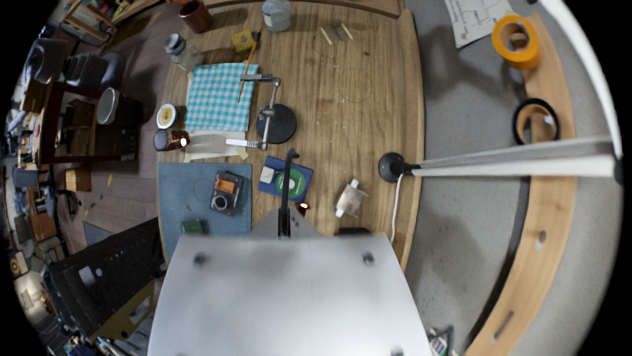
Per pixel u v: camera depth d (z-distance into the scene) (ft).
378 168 1.243
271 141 1.143
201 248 0.272
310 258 0.289
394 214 1.282
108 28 2.487
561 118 0.168
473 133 0.674
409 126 1.159
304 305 0.225
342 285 0.255
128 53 2.978
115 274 1.570
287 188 0.465
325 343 0.184
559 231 0.192
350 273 0.272
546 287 0.188
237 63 1.063
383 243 0.325
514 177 0.444
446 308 0.715
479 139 0.637
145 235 2.659
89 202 3.446
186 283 0.218
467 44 0.568
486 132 0.588
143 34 2.942
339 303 0.231
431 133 1.030
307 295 0.238
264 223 0.442
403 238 1.178
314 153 1.210
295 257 0.287
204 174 1.168
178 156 1.146
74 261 0.922
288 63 1.120
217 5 1.020
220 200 1.156
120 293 1.552
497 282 0.451
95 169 3.359
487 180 0.597
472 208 0.685
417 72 1.002
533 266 0.273
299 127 1.183
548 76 0.170
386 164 1.215
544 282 0.204
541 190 0.286
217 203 1.153
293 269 0.270
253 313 0.206
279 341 0.181
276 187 1.097
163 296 0.190
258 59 1.101
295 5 1.047
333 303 0.231
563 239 0.170
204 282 0.227
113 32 2.620
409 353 0.166
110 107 2.581
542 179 0.282
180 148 1.115
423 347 0.170
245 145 0.864
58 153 2.904
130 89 3.207
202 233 1.175
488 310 0.445
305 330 0.197
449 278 0.762
